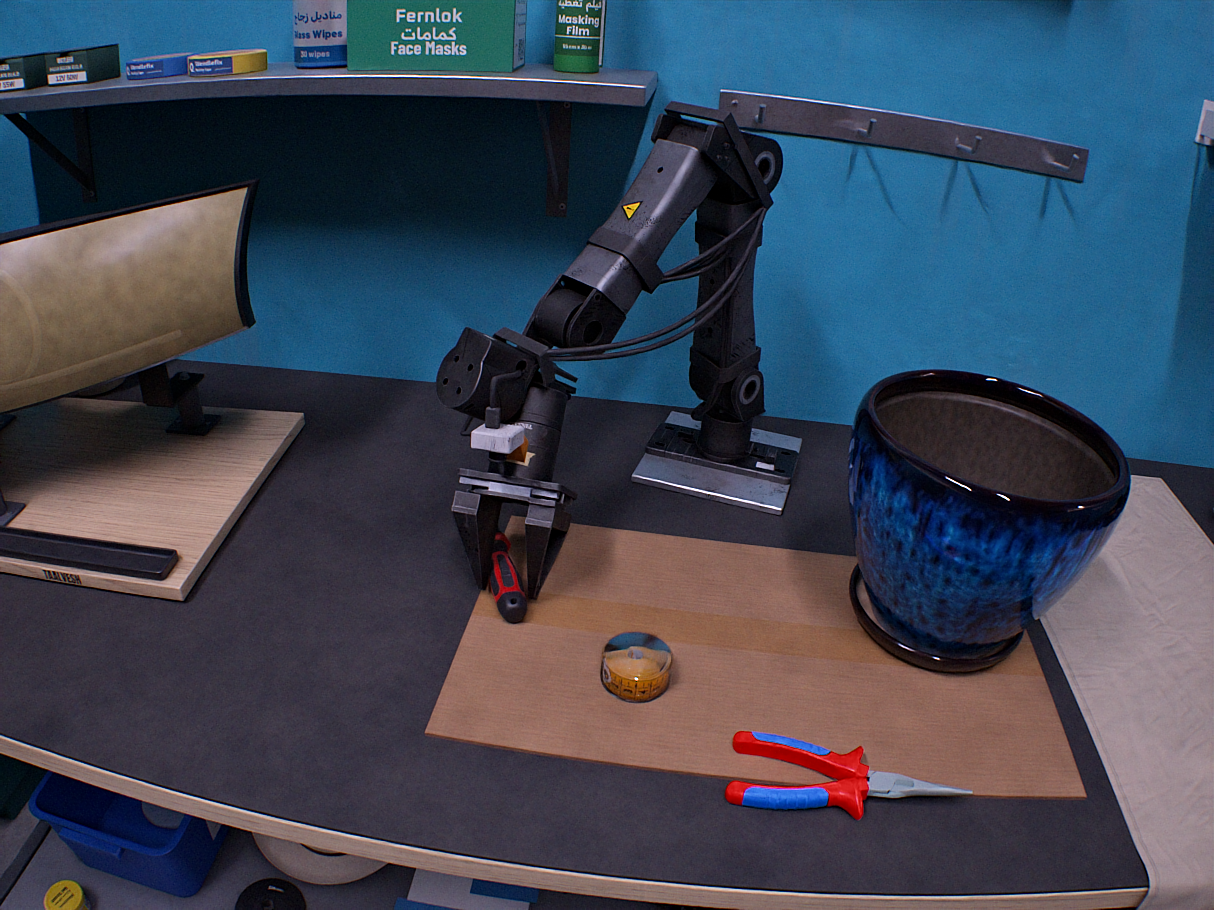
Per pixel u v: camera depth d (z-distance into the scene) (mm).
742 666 735
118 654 675
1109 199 982
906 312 1097
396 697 677
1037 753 649
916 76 940
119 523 810
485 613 774
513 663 719
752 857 564
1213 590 865
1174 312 1046
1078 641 784
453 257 1119
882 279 1078
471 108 1014
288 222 1111
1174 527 986
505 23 819
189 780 571
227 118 1038
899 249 1054
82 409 1020
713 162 764
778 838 579
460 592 804
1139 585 871
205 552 789
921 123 965
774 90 970
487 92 797
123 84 828
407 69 844
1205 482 1105
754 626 784
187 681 661
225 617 738
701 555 878
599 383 1196
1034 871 547
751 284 898
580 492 976
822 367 1151
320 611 760
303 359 1220
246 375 1188
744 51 949
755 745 635
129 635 698
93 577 734
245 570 801
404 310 1165
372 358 1209
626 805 600
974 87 937
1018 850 565
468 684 693
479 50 834
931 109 958
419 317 1169
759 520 950
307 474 966
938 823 591
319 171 1070
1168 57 875
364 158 1057
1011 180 990
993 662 720
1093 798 607
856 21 915
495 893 1236
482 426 705
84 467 897
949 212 1022
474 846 557
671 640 760
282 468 973
